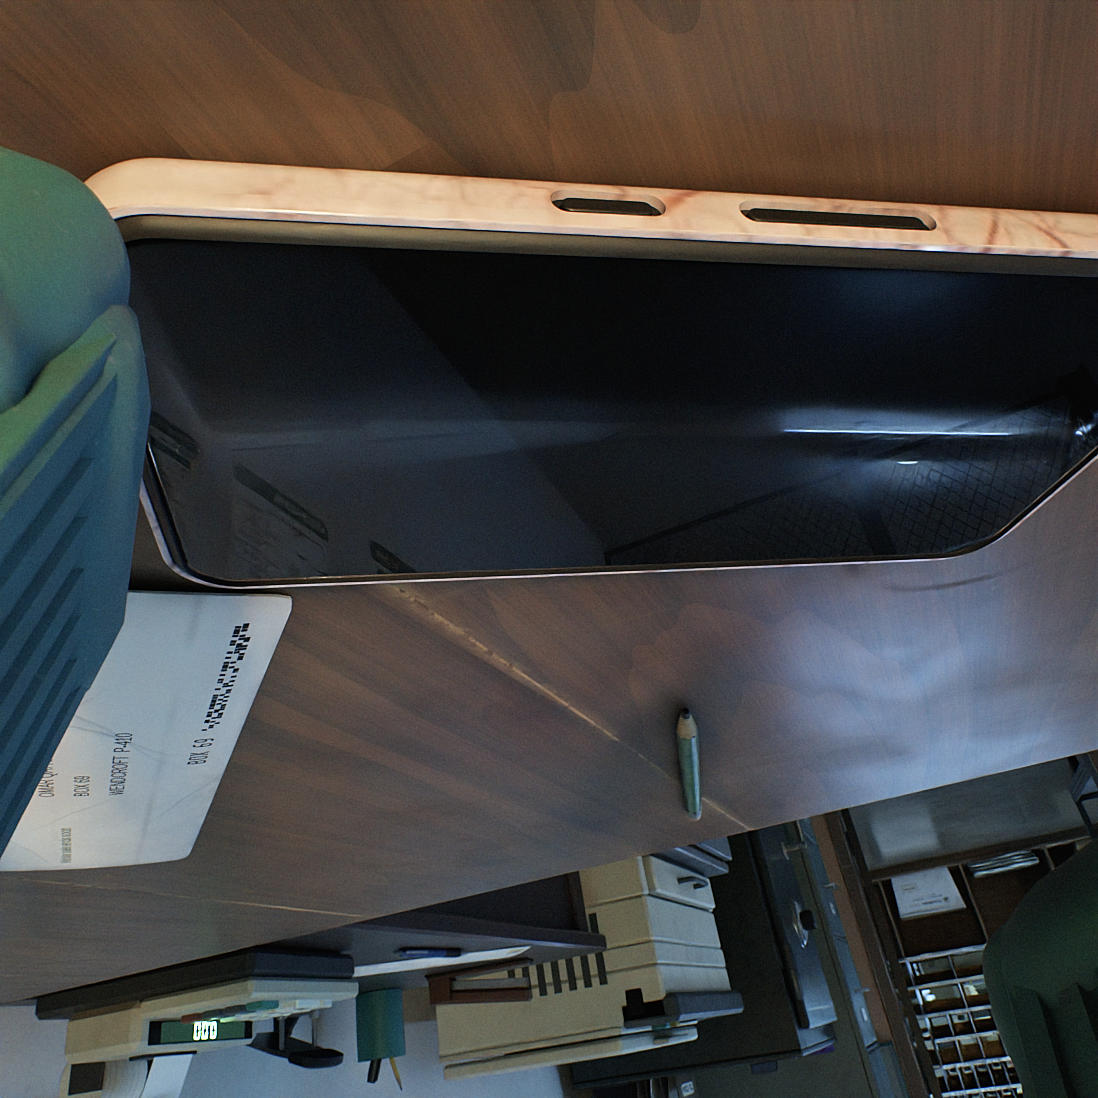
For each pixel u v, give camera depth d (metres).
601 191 0.100
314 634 0.196
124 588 0.075
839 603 0.223
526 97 0.093
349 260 0.095
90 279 0.056
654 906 1.575
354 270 0.096
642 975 1.491
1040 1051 0.085
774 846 2.408
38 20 0.080
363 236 0.093
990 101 0.102
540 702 0.255
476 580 0.185
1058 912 0.088
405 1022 1.662
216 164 0.091
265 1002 0.830
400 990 1.453
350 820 0.339
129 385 0.061
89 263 0.056
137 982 0.839
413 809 0.338
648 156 0.102
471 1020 1.586
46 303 0.052
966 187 0.112
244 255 0.093
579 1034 1.496
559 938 1.246
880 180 0.110
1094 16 0.095
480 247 0.095
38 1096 0.990
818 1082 2.501
